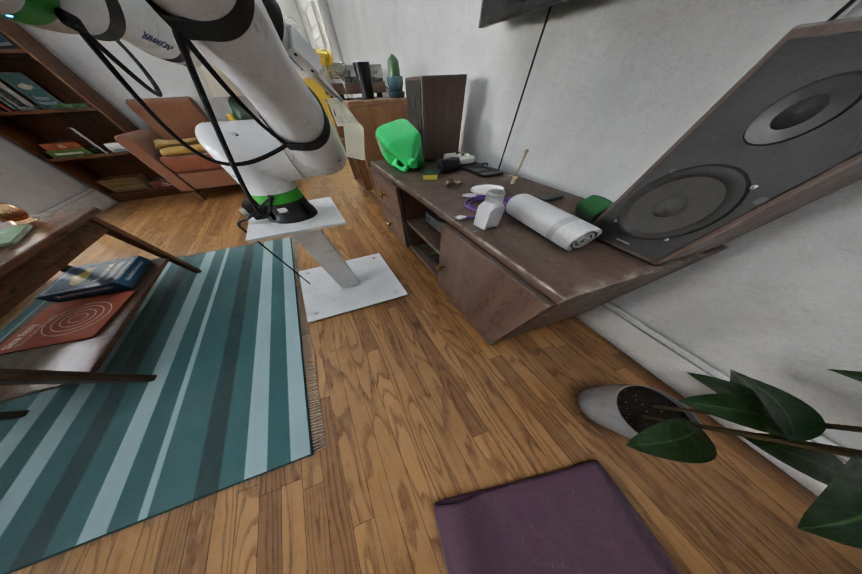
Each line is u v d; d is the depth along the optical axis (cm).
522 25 53.8
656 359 62.7
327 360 73.5
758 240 37.8
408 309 89.1
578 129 53.8
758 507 45.1
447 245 55.9
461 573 38.1
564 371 67.7
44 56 129.8
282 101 27.0
